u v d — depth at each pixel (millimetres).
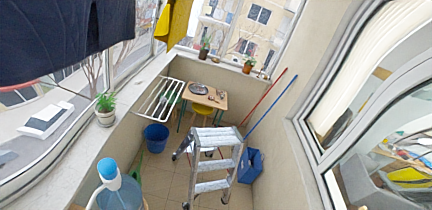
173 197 1556
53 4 256
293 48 1782
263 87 2330
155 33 788
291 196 1165
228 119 2735
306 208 954
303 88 1432
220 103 2011
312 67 1347
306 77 1417
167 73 2279
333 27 1085
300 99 1502
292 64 1738
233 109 2605
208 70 2231
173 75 2307
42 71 268
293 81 1642
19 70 230
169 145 2058
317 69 1297
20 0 225
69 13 288
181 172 1814
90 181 808
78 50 361
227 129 1466
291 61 1775
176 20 850
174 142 2121
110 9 431
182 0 788
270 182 1545
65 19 284
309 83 1389
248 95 2430
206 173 1903
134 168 1657
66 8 279
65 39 301
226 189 1581
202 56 2036
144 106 1657
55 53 287
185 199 1579
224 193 1574
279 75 2017
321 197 989
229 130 1464
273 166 1590
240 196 1783
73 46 335
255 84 2311
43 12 247
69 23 297
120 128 1171
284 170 1385
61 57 307
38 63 257
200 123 2561
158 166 1779
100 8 383
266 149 1850
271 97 2101
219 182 1539
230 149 2321
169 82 2381
